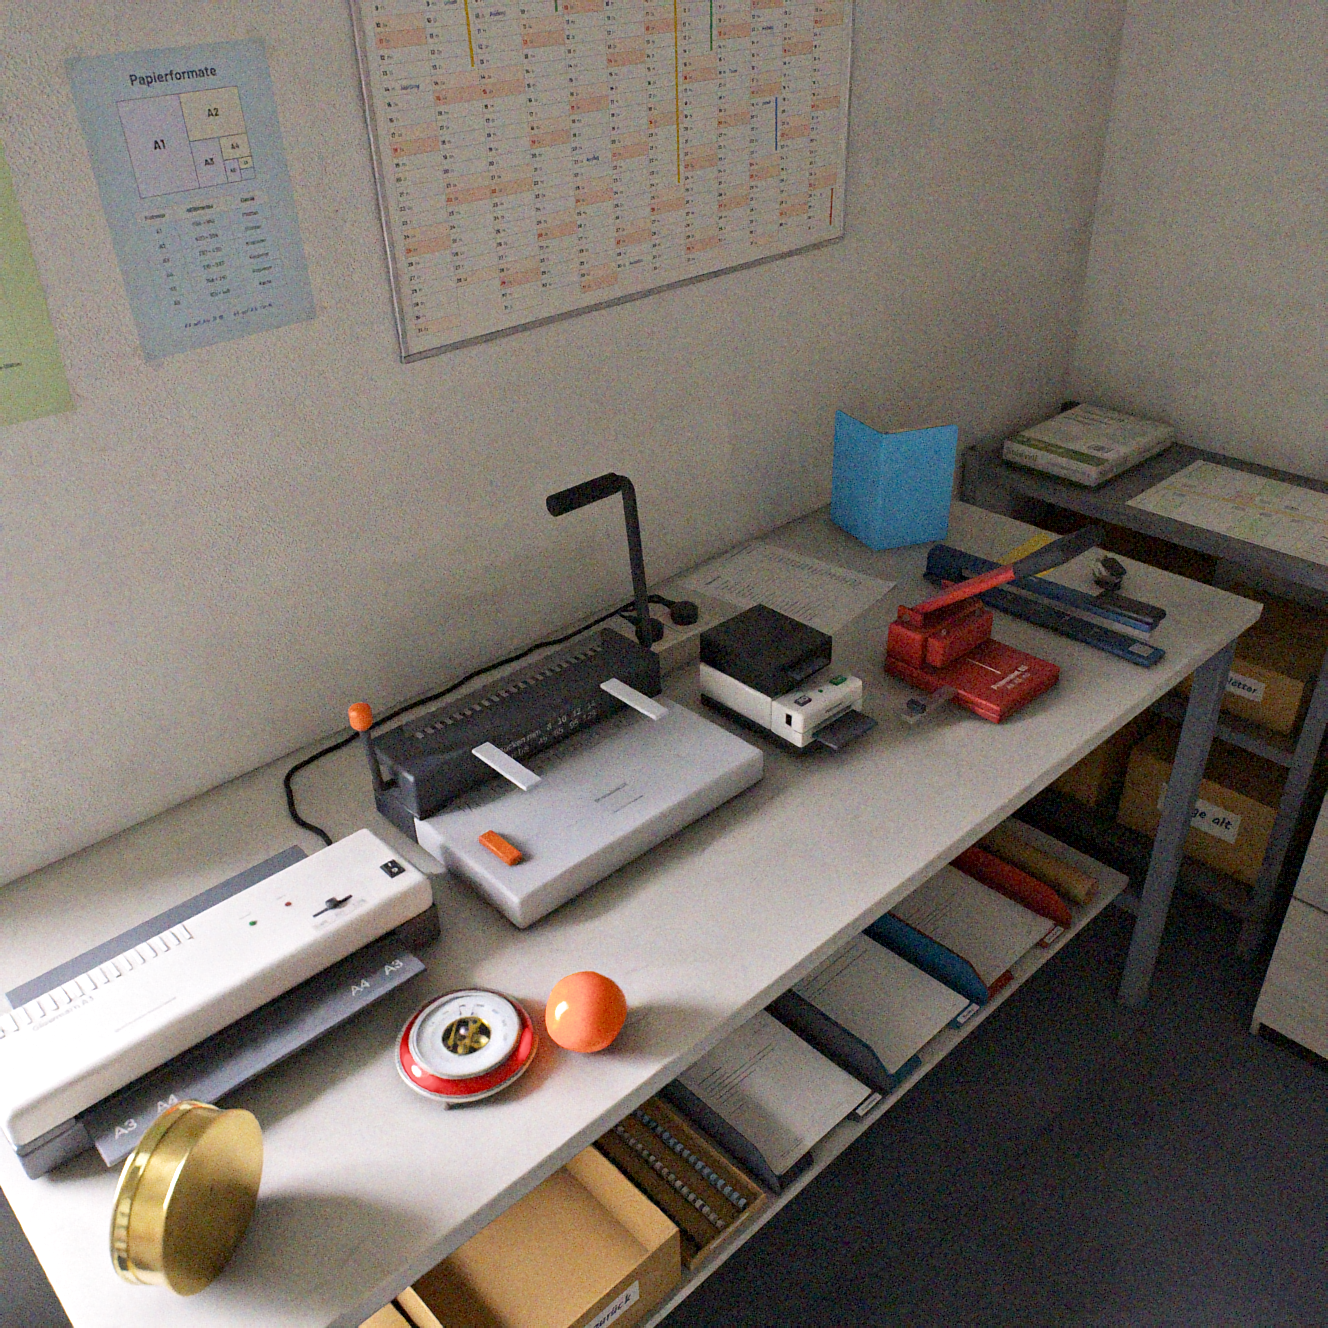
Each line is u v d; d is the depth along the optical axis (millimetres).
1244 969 2440
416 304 1512
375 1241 1025
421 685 1758
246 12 1256
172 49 1220
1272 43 2172
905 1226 1990
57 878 1433
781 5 1734
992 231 2305
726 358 1938
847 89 1885
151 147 1241
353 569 1603
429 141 1442
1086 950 2498
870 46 1897
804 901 1358
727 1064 1922
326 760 1617
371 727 1672
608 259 1692
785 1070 1908
